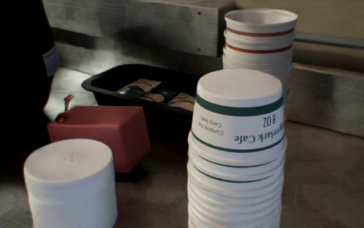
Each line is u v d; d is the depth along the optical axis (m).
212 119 0.391
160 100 0.846
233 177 0.398
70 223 0.522
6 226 0.570
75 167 0.528
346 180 0.657
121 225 0.566
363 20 0.746
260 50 0.573
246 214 0.415
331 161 0.705
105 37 0.964
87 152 0.560
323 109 0.792
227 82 0.409
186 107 0.777
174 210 0.592
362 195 0.624
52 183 0.498
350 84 0.751
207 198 0.422
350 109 0.767
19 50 0.712
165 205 0.602
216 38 0.816
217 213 0.420
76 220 0.523
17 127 0.778
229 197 0.410
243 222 0.418
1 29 0.684
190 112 0.724
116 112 0.663
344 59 0.785
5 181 0.662
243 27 0.569
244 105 0.377
